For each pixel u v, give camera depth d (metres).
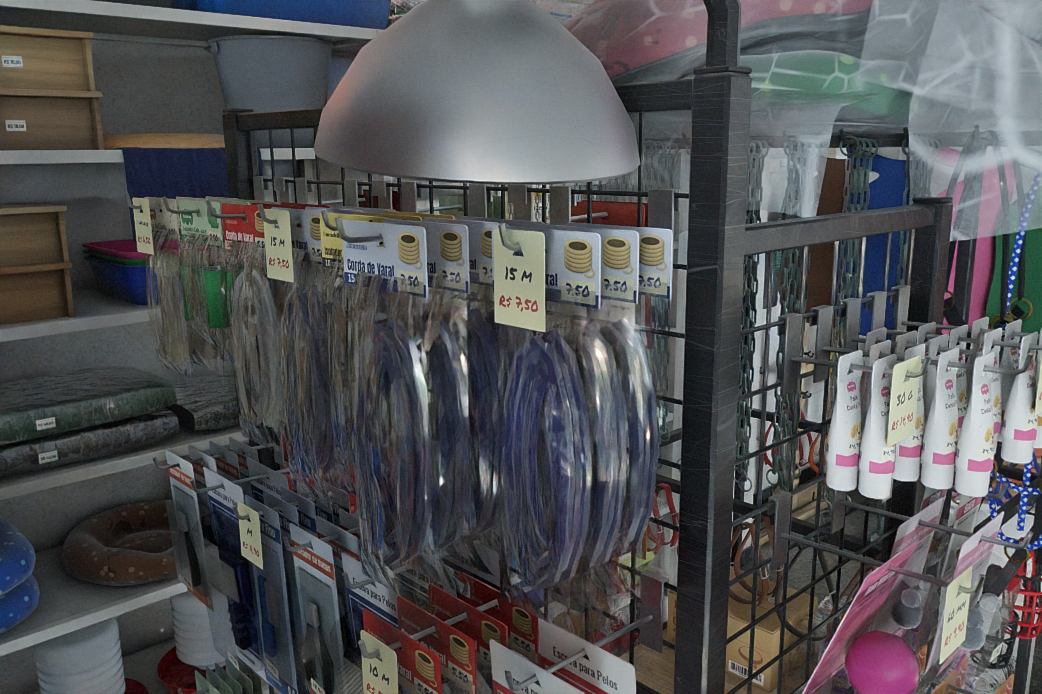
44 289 1.758
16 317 1.731
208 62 2.283
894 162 1.899
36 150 1.666
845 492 0.798
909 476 0.684
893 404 0.621
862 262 0.768
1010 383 0.758
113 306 1.904
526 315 0.543
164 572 1.990
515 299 0.548
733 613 1.883
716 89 0.569
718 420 0.614
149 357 2.293
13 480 1.752
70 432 1.830
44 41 1.695
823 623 0.816
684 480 0.639
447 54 0.472
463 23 0.484
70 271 2.129
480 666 0.738
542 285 0.529
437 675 0.623
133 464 1.883
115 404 1.862
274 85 2.042
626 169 0.513
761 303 3.732
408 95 0.471
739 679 1.885
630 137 0.520
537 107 0.470
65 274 1.761
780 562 0.732
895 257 1.943
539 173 0.469
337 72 2.544
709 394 0.611
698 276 0.602
